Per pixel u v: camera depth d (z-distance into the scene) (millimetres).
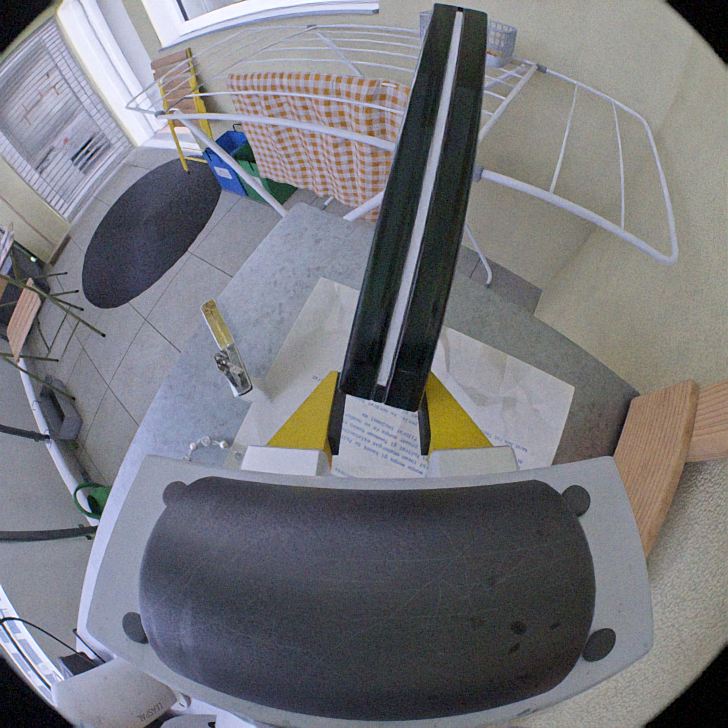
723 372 126
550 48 320
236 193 1452
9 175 763
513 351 234
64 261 1573
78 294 1429
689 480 129
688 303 211
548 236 890
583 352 227
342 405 97
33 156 928
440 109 73
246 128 558
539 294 1146
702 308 180
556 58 337
